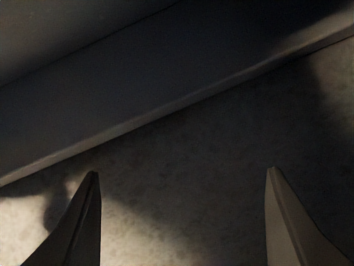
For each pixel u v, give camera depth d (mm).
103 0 296
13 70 334
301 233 113
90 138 320
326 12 291
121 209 326
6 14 281
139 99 315
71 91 330
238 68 300
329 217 289
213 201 310
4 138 338
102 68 327
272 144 306
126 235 322
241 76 303
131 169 329
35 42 314
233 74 300
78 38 324
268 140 307
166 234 314
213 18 311
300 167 299
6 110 342
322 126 299
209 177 313
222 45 306
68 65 334
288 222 118
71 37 321
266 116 310
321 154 296
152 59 317
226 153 313
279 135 306
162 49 317
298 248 110
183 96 307
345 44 305
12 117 339
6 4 274
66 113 328
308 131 301
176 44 315
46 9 288
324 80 304
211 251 304
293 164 300
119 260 320
